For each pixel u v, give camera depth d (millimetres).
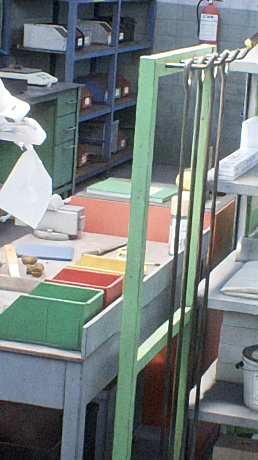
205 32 11173
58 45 9466
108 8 11548
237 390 4145
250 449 3984
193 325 3583
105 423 4028
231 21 11286
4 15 9441
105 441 4034
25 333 3218
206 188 3509
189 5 11355
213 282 4052
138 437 4453
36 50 9481
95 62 11575
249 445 4016
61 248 4219
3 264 3991
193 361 4495
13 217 4451
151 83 3079
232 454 3981
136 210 3146
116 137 11060
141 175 3127
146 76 3079
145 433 4495
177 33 11428
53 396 3205
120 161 10934
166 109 11578
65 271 3505
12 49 9597
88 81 10582
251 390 3970
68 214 4365
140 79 3084
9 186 3812
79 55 9538
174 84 11518
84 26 10505
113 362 3448
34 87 8833
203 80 3318
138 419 4410
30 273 3884
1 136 3758
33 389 3215
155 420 4631
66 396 3190
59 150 9047
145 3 11453
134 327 3203
